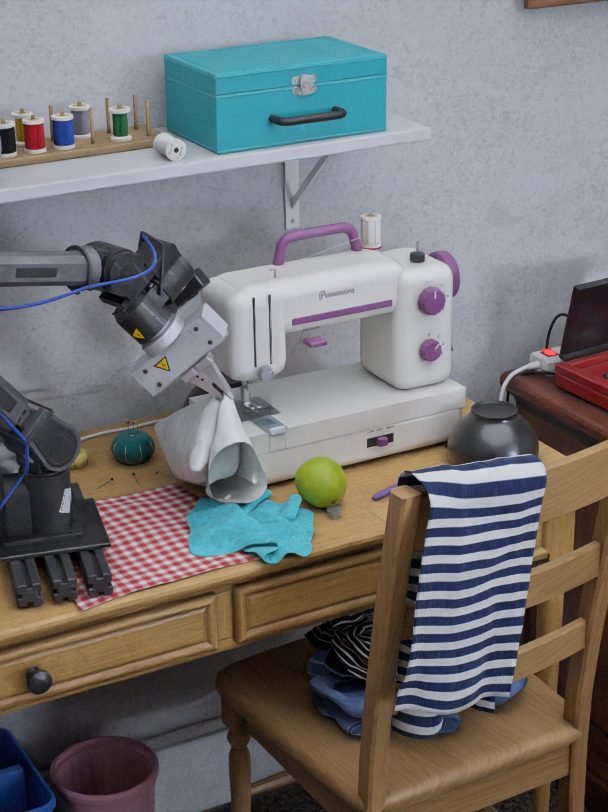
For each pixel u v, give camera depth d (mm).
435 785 2239
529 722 2367
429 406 2433
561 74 2789
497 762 2287
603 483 2125
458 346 2876
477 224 2809
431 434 2452
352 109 2390
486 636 2071
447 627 2018
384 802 2202
